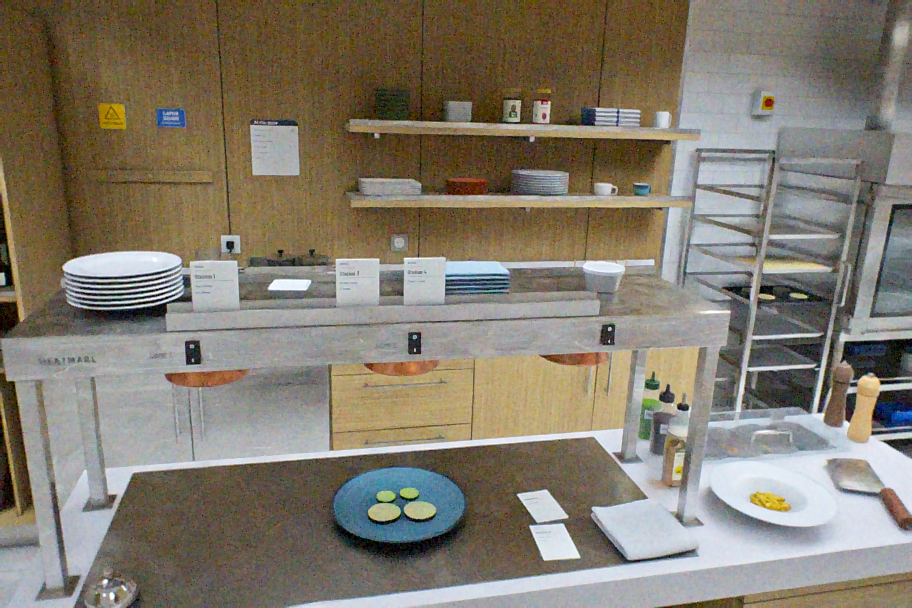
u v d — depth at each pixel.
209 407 2.743
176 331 1.144
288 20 3.009
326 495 1.560
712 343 1.382
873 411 3.798
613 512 1.492
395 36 3.124
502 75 3.278
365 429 2.919
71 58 2.868
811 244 3.443
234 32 2.975
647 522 1.464
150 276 1.226
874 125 3.480
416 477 1.621
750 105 3.603
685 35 3.422
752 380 3.963
